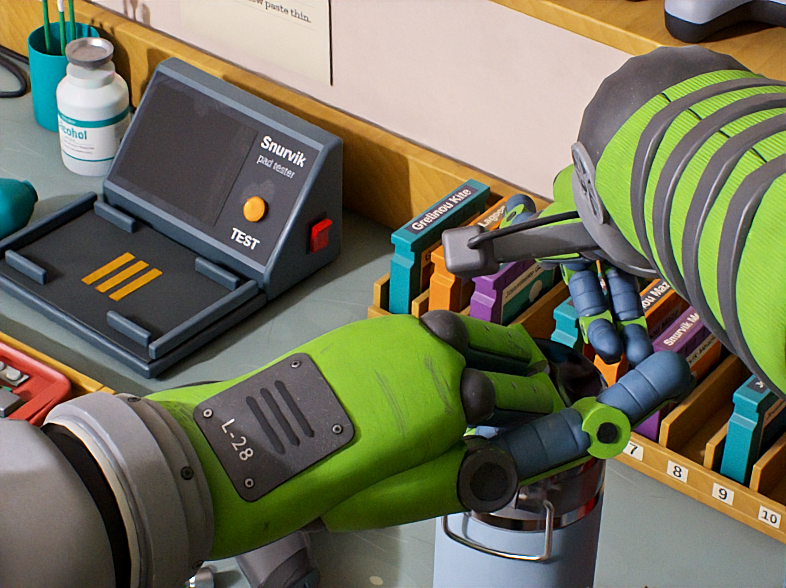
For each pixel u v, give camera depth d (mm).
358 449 583
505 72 1346
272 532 584
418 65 1395
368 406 584
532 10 1145
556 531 904
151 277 1358
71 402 572
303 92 1485
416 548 1176
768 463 1185
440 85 1391
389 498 592
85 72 1459
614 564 1170
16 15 1608
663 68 712
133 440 556
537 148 1360
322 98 1475
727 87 640
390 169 1415
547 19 1141
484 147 1392
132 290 1345
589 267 963
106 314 1323
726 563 1173
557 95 1327
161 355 1288
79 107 1456
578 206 773
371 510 592
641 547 1182
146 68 1535
